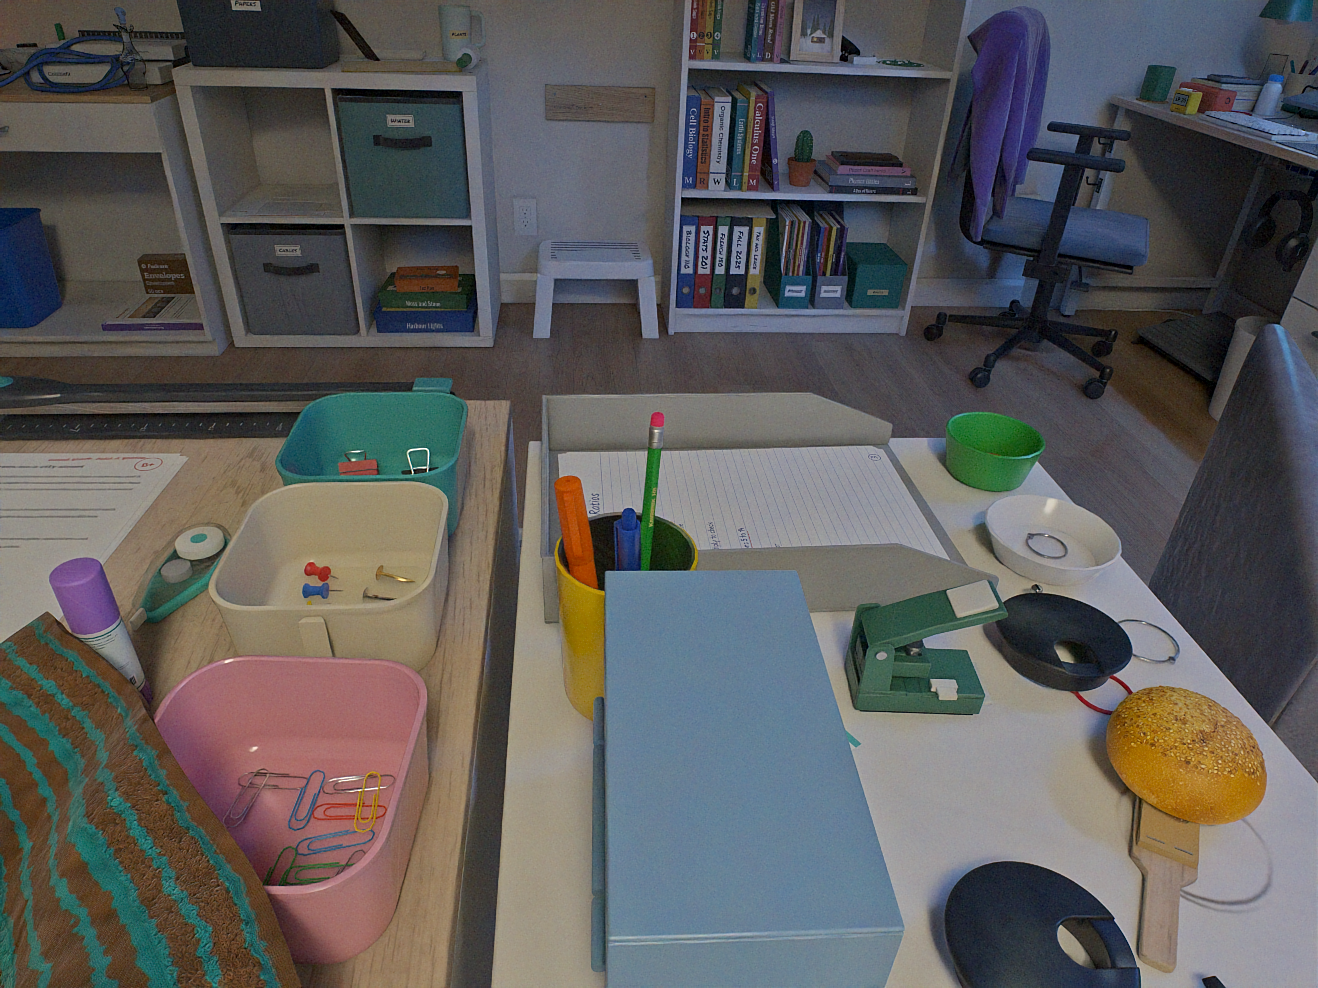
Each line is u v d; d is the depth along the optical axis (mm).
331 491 505
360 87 2242
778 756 291
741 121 2504
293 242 2448
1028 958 338
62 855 295
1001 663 510
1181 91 2462
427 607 440
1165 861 395
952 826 413
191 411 653
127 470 606
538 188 2815
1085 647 524
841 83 2706
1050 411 2465
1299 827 419
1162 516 2022
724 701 311
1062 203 2270
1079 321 3090
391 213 2431
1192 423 2442
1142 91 2667
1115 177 2847
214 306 2502
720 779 282
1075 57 2744
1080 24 2691
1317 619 591
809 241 2790
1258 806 429
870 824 269
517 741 446
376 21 2513
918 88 2702
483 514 582
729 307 2794
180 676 446
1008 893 362
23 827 332
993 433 708
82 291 2732
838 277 2775
